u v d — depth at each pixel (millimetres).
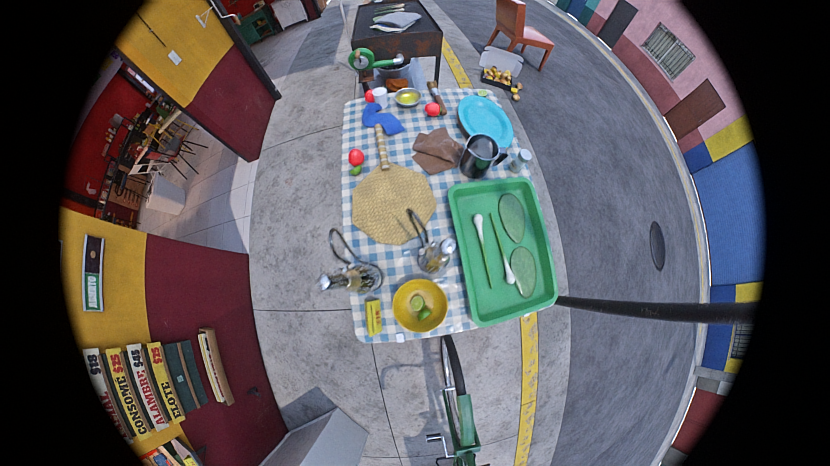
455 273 526
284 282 1288
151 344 276
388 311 509
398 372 1156
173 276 565
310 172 1458
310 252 1330
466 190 541
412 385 1133
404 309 500
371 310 470
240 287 1163
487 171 542
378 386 1133
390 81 1300
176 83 399
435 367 1160
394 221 550
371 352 1188
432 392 1118
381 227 548
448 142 575
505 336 1188
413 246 542
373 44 714
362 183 572
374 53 773
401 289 483
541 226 507
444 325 498
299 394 1100
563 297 601
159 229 1432
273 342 1190
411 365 1166
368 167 592
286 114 1623
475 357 1166
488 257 528
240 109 1143
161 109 822
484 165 489
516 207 548
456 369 659
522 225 536
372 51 758
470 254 531
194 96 598
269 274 1300
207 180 1519
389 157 598
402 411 1085
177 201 1332
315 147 1507
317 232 1358
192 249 749
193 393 392
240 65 960
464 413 517
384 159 569
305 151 1504
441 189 573
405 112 636
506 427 1008
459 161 591
